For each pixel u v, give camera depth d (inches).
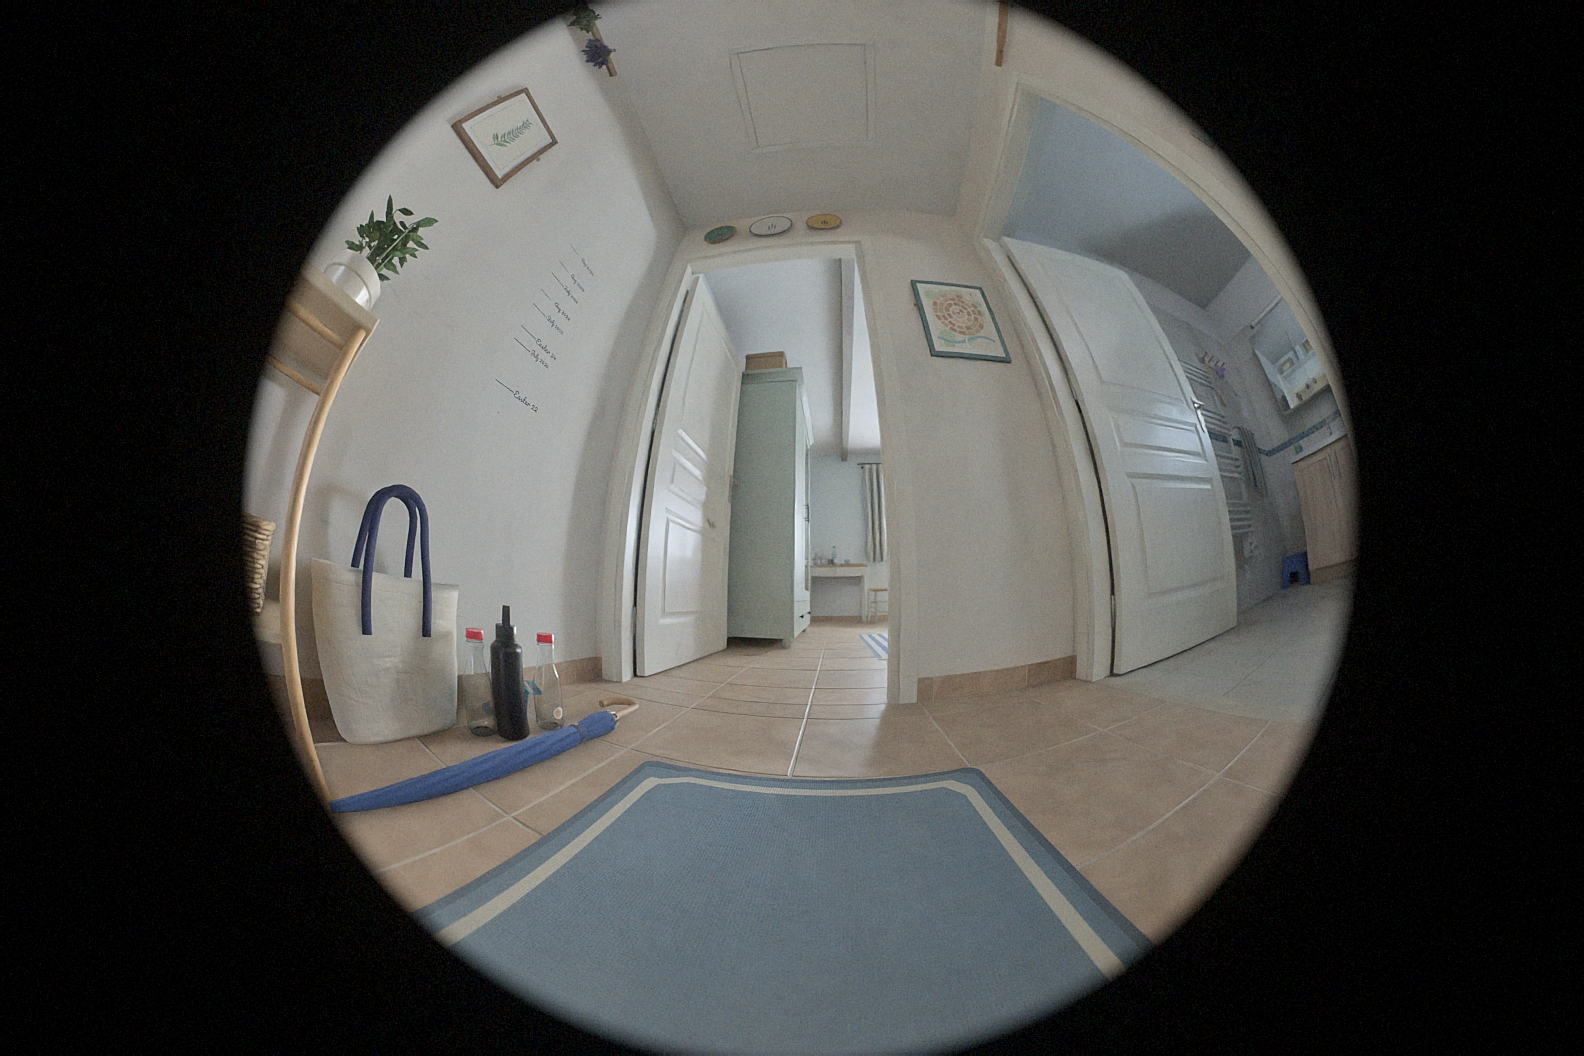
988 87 18.72
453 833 4.84
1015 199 40.56
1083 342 38.77
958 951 3.73
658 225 50.36
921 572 39.82
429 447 17.27
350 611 7.02
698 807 14.57
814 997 2.64
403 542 14.73
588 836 9.44
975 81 19.49
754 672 55.11
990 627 37.22
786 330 104.75
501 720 16.20
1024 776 15.11
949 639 37.55
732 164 46.04
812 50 18.69
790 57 20.38
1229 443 33.86
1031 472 41.01
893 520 41.63
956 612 38.21
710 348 72.30
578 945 2.89
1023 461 41.49
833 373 128.86
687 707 33.92
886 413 45.03
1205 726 9.29
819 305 93.16
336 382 4.18
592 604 42.05
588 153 24.02
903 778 18.35
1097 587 32.02
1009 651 36.15
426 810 4.87
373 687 7.38
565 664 34.21
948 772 18.14
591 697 31.39
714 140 39.23
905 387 45.73
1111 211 36.35
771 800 16.19
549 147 16.68
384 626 9.61
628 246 42.79
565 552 37.28
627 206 38.64
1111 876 3.99
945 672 36.65
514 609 27.69
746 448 96.73
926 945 4.43
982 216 43.73
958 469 42.23
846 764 21.52
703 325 67.36
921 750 22.72
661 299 55.52
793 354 117.54
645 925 5.05
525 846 6.89
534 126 12.31
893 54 17.86
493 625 24.35
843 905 7.28
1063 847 7.33
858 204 57.32
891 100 29.07
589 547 42.39
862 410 156.46
